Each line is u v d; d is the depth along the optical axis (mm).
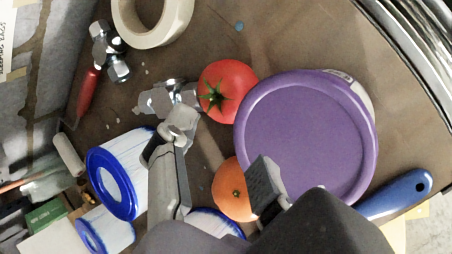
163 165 86
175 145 97
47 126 539
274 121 177
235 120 192
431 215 933
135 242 551
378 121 204
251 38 247
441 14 189
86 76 390
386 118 199
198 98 274
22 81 375
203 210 362
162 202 73
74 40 399
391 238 338
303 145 171
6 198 498
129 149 328
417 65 242
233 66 230
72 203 724
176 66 312
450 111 231
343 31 196
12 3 244
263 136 186
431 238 952
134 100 379
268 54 244
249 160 200
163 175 82
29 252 513
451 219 866
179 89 292
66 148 544
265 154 190
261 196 123
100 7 356
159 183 80
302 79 154
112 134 445
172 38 288
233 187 265
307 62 225
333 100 149
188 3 260
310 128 164
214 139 318
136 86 366
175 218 71
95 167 342
